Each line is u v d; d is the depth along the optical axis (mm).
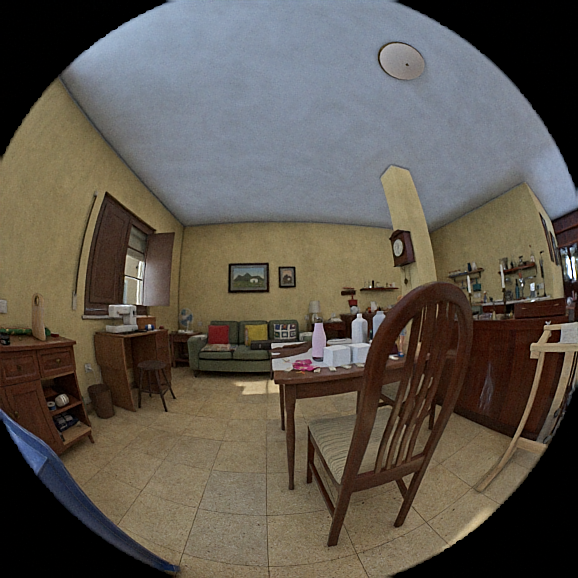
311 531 304
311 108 1152
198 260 3358
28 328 402
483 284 2235
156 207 2330
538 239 836
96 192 1083
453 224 2886
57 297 767
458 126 826
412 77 533
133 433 856
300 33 390
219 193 2480
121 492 277
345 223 3620
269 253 3462
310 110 1176
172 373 2418
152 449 763
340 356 755
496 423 440
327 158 1836
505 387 495
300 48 536
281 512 441
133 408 1160
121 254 1716
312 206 2989
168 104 888
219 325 2976
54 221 657
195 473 662
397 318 292
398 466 318
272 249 3475
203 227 3440
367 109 1069
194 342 2386
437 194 2157
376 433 537
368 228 3678
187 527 245
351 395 1774
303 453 935
